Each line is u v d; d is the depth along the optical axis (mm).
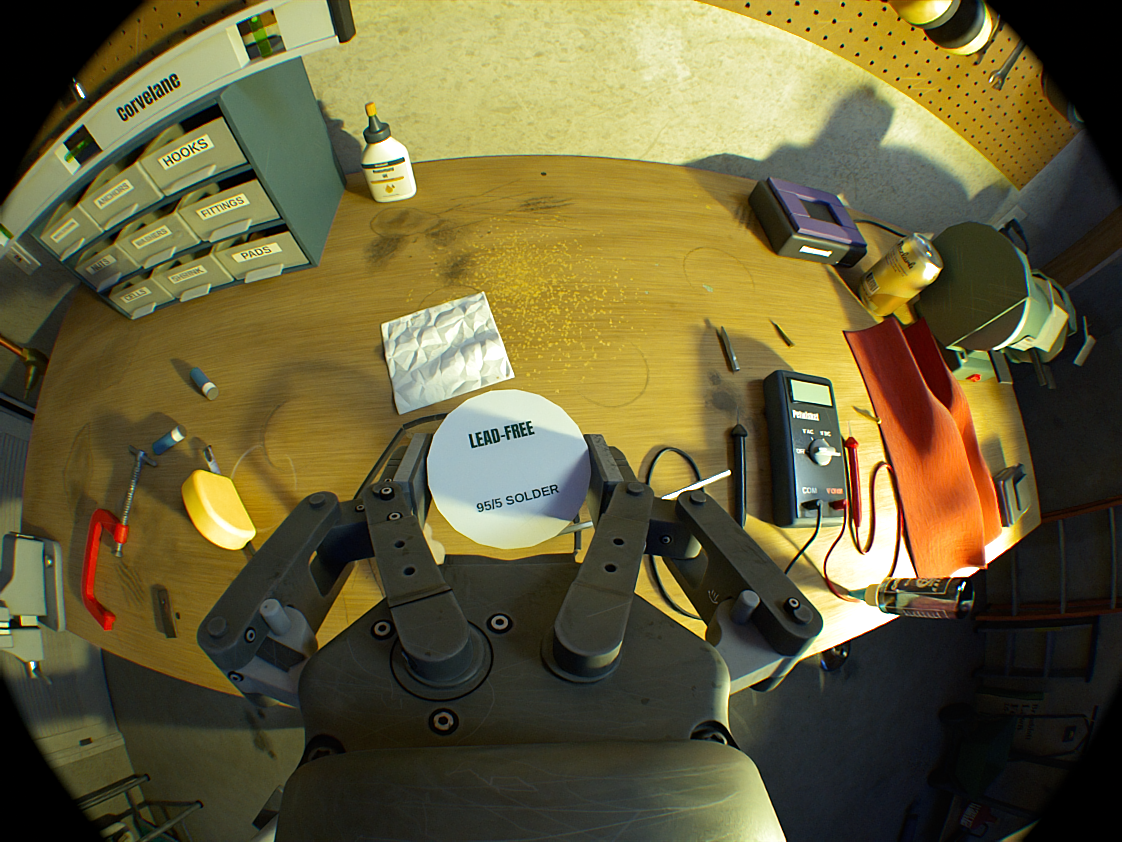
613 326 353
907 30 145
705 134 389
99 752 460
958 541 312
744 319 373
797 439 305
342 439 301
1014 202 326
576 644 58
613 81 319
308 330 325
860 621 296
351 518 99
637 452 322
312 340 323
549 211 389
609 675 61
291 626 67
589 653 57
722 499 318
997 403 411
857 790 939
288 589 73
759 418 342
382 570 72
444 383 320
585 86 326
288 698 55
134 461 266
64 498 231
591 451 139
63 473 239
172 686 827
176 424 284
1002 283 227
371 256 354
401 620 59
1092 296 354
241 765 792
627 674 61
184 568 249
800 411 313
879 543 320
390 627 65
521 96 334
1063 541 723
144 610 226
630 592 72
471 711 53
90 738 457
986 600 1234
